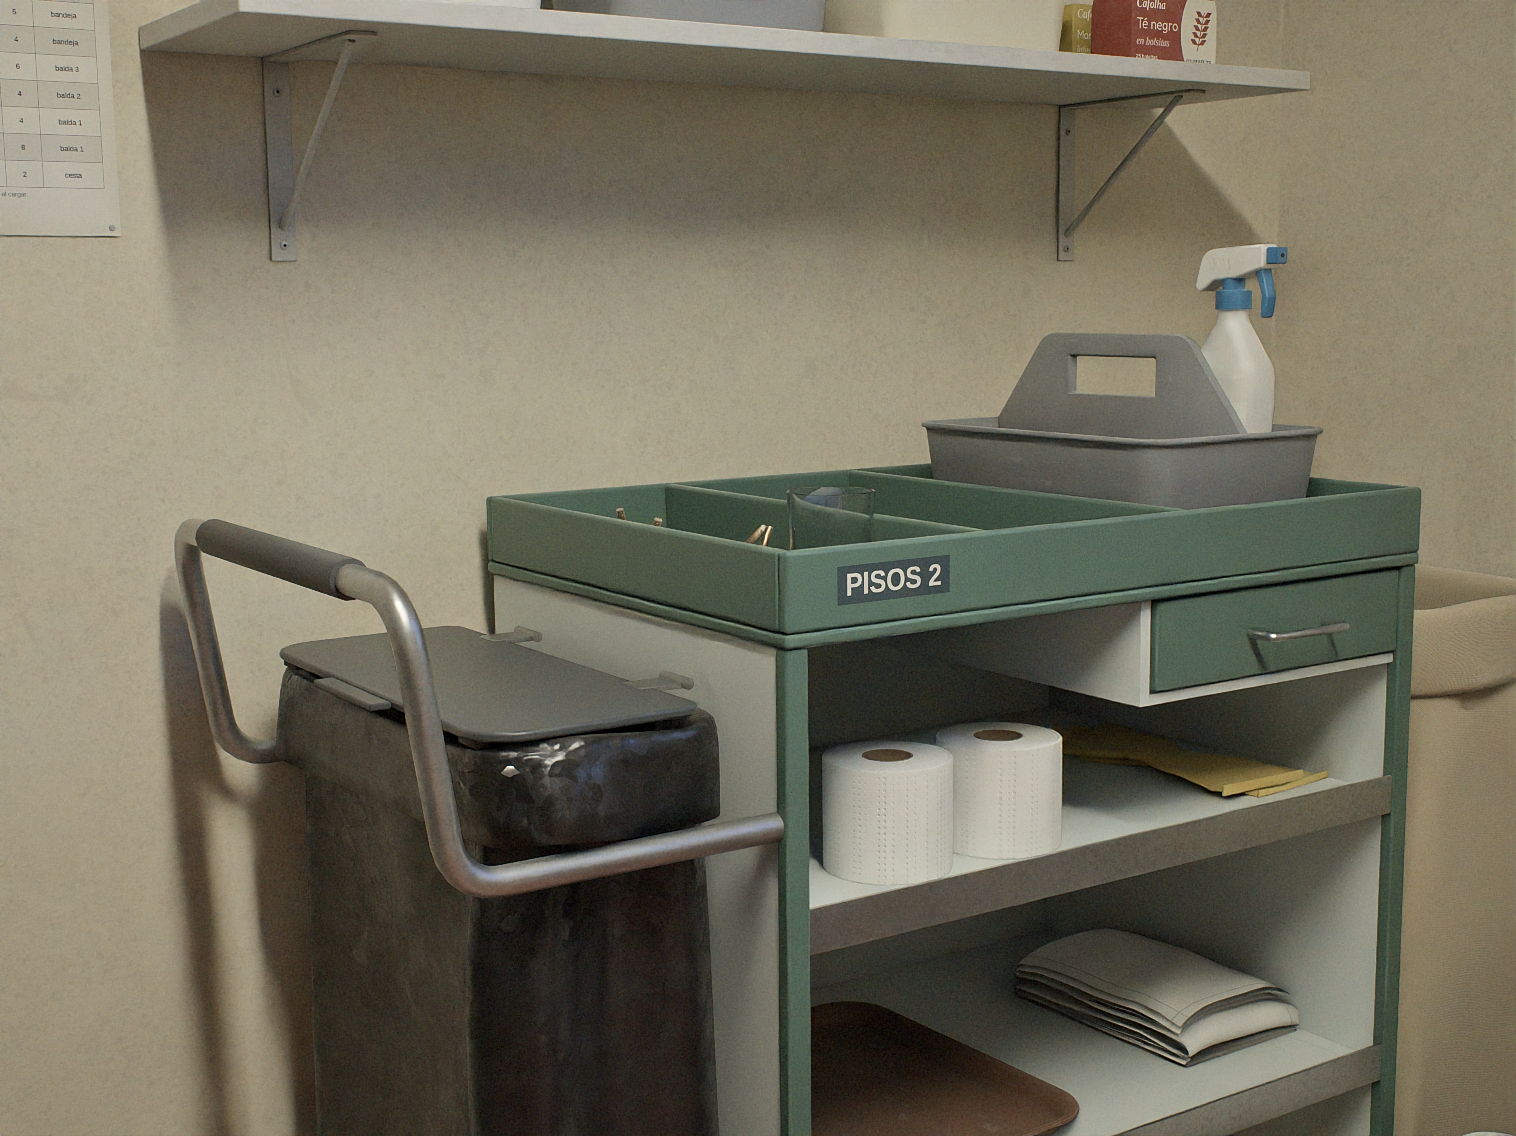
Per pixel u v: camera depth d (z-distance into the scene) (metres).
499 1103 1.396
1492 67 2.178
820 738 2.080
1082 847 1.631
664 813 1.417
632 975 1.445
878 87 2.009
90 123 1.625
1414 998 1.961
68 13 1.605
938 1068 1.884
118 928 1.720
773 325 2.042
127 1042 1.736
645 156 1.931
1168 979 1.974
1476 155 2.205
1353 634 1.798
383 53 1.682
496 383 1.867
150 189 1.662
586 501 1.886
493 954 1.388
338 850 1.684
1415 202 2.280
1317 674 1.784
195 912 1.758
